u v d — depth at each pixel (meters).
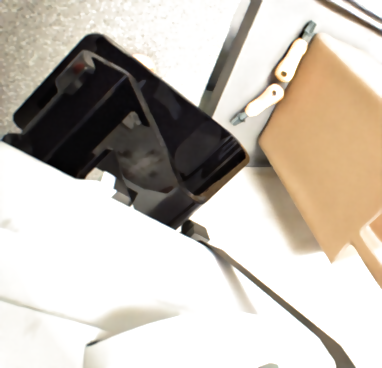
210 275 0.091
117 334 0.050
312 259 0.726
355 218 0.551
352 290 0.718
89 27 0.391
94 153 0.139
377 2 1.761
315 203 0.625
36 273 0.053
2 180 0.063
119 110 0.140
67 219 0.067
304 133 0.653
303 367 0.058
